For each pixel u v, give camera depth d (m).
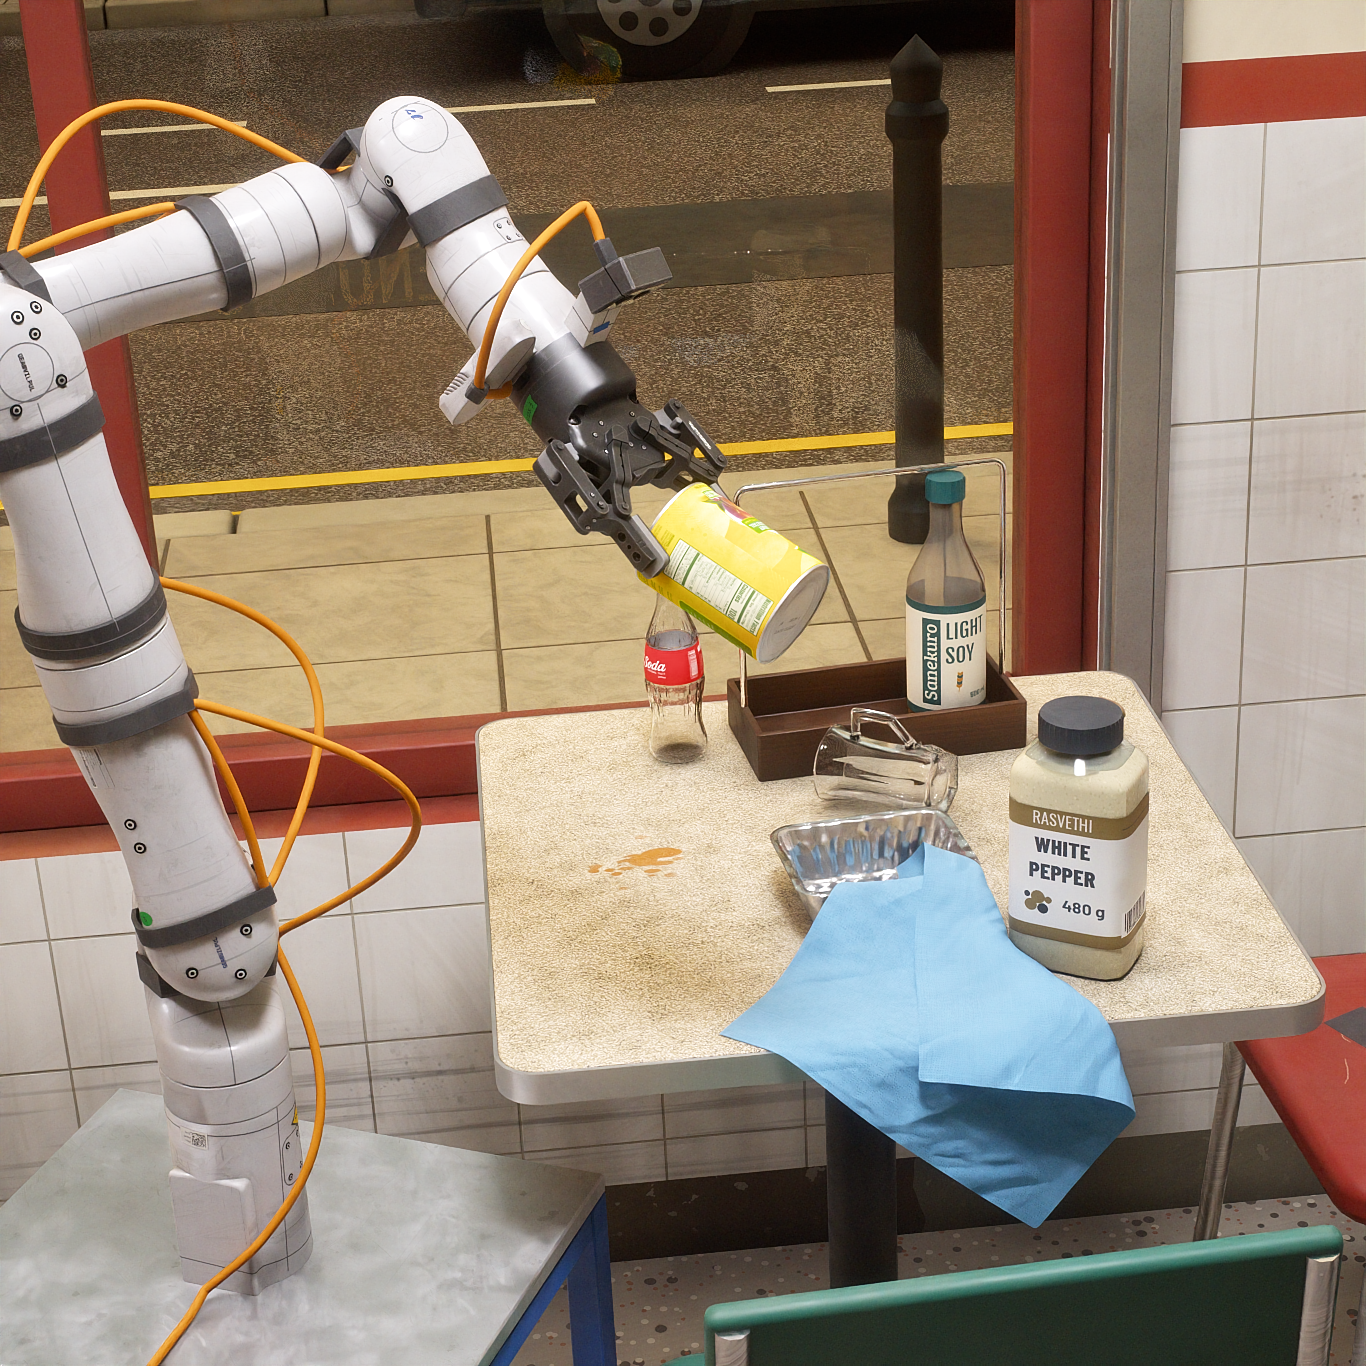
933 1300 1.466
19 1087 2.708
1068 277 2.531
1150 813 2.167
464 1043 2.738
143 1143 2.072
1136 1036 1.883
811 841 2.076
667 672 2.252
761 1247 2.877
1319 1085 2.255
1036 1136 1.897
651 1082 1.859
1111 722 1.867
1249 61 2.403
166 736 1.704
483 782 2.278
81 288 1.668
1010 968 1.915
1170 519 2.577
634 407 1.740
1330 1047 2.309
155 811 1.719
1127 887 1.896
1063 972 1.936
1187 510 2.575
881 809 2.196
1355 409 2.549
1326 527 2.597
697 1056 1.859
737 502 2.211
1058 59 2.445
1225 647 2.639
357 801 2.681
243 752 2.668
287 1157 1.876
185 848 1.734
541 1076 1.848
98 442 1.631
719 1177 2.835
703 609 1.679
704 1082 1.863
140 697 1.685
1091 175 2.493
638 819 2.200
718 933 2.017
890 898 1.970
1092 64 2.453
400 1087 2.752
